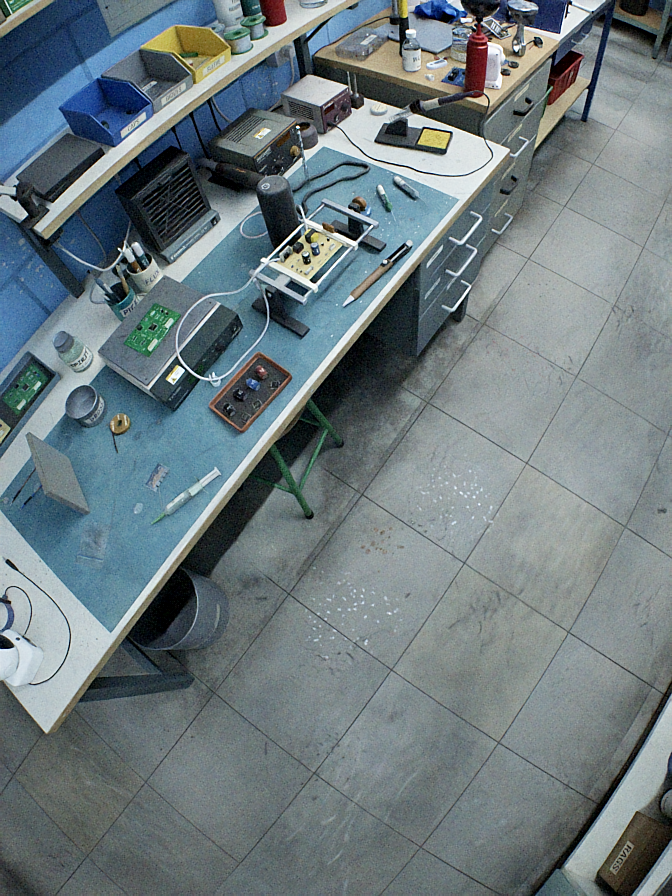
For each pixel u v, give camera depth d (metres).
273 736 1.470
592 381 1.786
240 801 1.401
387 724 1.454
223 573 1.674
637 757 1.235
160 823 1.386
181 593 1.659
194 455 0.972
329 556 1.662
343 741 1.447
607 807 1.189
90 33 0.805
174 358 0.988
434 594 1.583
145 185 0.989
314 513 1.718
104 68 0.890
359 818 1.354
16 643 0.814
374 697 1.488
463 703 1.453
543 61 1.282
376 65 1.280
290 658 1.555
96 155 0.812
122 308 1.061
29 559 0.931
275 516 1.727
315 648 1.559
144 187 0.986
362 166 1.217
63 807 1.415
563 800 1.303
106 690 1.031
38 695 0.831
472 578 1.588
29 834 1.376
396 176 1.192
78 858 1.342
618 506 1.613
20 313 1.090
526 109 1.336
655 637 1.445
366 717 1.468
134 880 1.310
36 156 0.873
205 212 1.160
